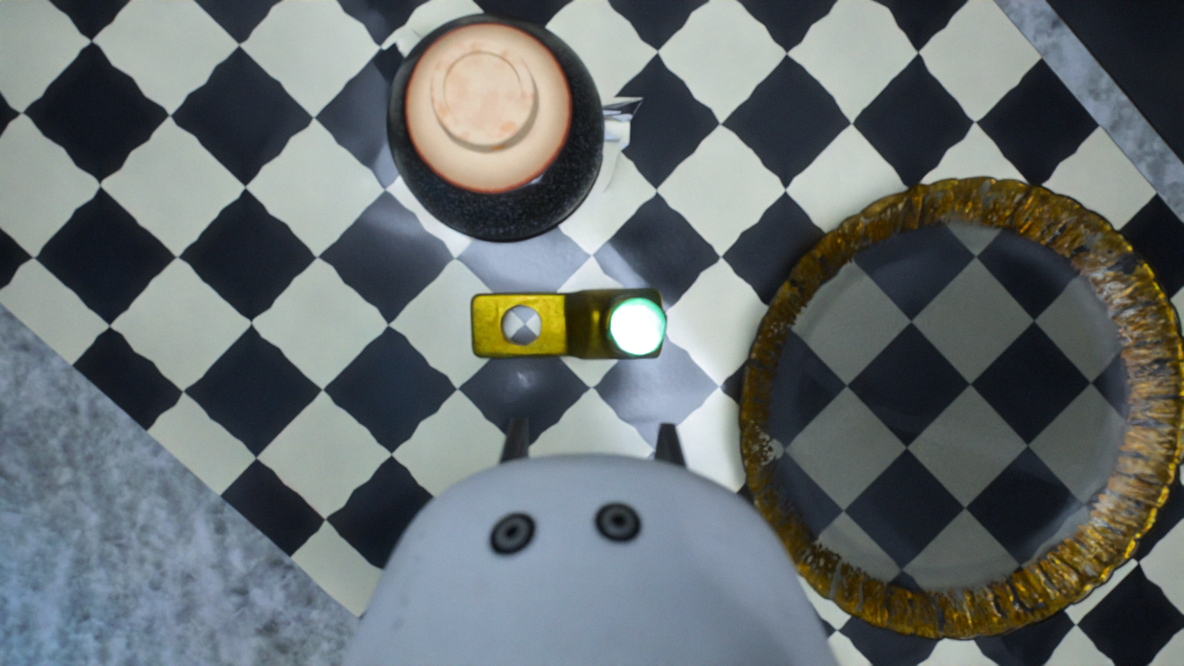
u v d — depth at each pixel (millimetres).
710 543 61
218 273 189
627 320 146
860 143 198
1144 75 194
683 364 200
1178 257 208
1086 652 217
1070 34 201
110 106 184
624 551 57
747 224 198
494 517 63
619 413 200
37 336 188
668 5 191
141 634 197
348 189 190
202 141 186
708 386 201
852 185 199
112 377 190
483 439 196
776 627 54
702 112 194
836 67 193
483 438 196
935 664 213
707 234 196
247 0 184
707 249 197
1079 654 216
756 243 199
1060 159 203
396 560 67
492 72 152
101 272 187
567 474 70
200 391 192
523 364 197
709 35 193
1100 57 200
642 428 201
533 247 194
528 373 197
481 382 196
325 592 200
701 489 71
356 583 198
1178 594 218
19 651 195
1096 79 202
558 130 163
